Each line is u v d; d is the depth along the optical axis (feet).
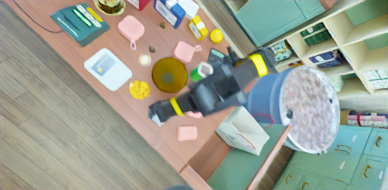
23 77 4.086
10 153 3.855
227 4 6.479
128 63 2.173
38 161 4.010
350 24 4.946
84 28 1.849
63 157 4.187
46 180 4.025
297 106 3.626
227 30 6.568
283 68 6.947
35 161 3.991
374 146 5.076
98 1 2.045
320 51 5.186
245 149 3.129
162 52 2.363
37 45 4.259
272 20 5.493
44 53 4.290
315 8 4.447
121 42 2.170
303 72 3.826
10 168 3.829
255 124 3.020
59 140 4.195
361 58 4.956
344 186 4.769
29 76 4.129
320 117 3.876
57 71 4.344
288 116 3.496
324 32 5.280
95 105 4.574
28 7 1.854
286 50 6.192
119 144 4.685
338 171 5.171
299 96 3.685
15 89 4.009
